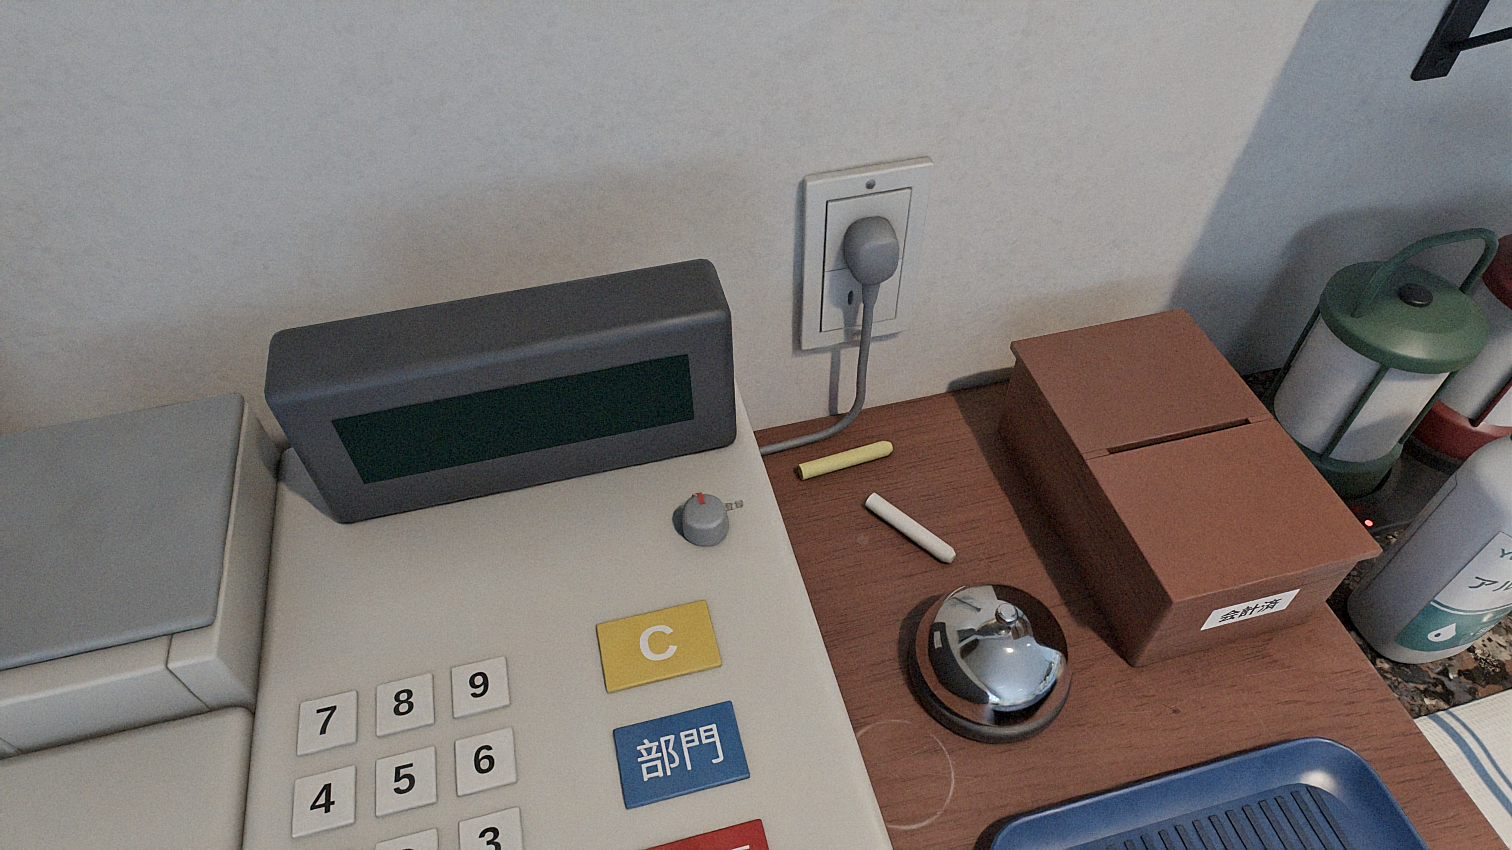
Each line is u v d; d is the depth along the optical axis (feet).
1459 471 1.627
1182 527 1.584
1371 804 1.506
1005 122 1.648
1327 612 1.760
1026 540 1.870
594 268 1.654
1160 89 1.681
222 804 1.108
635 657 1.218
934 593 1.793
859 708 1.644
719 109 1.491
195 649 1.129
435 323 1.233
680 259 1.687
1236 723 1.621
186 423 1.334
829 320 1.847
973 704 1.547
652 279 1.287
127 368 1.562
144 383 1.592
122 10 1.182
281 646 1.240
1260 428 1.726
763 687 1.196
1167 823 1.504
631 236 1.624
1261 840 1.483
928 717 1.632
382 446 1.258
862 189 1.638
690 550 1.332
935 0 1.448
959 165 1.692
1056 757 1.585
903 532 1.864
